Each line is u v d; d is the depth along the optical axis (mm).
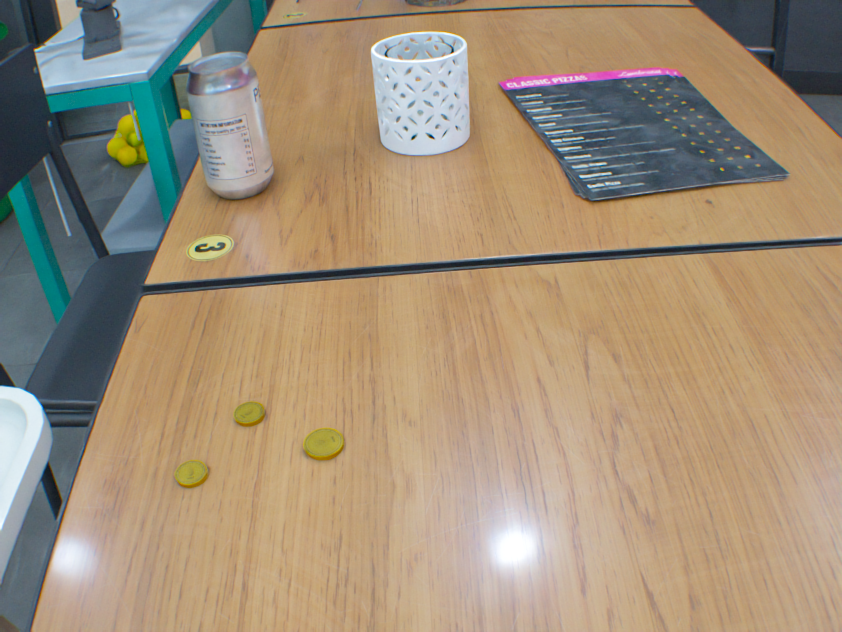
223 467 469
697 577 383
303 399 514
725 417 472
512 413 491
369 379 525
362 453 473
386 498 444
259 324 581
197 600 393
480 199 706
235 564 412
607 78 914
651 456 453
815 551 384
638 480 440
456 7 1207
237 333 574
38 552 1300
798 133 789
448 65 732
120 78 1160
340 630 376
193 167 803
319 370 536
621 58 983
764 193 688
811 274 585
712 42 1033
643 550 401
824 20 2543
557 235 650
